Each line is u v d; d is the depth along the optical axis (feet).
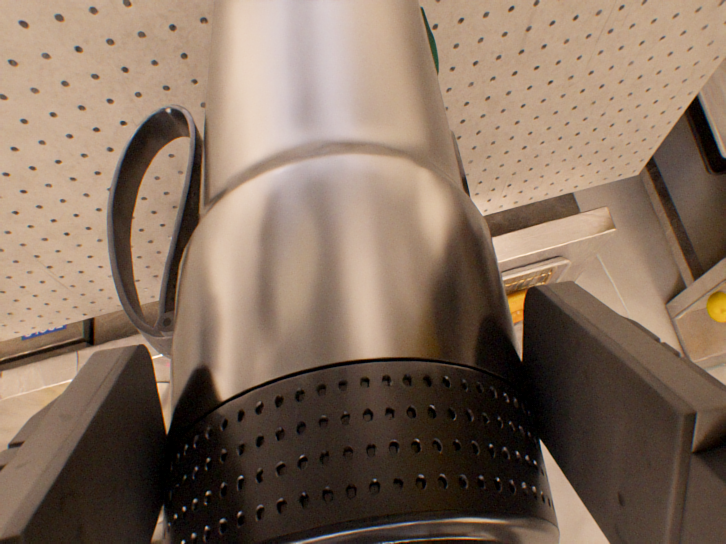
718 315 4.355
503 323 0.275
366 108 0.314
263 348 0.228
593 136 2.206
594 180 2.550
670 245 4.899
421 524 0.192
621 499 0.203
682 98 2.135
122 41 1.278
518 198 2.501
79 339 2.657
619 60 1.827
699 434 0.166
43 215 1.735
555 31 1.629
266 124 0.314
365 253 0.244
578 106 1.996
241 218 0.269
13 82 1.296
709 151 4.762
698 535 0.168
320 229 0.250
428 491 0.196
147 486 0.240
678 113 2.226
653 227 5.282
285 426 0.208
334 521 0.188
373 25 0.364
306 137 0.298
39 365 2.499
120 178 0.452
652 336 0.237
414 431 0.206
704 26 1.808
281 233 0.253
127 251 0.435
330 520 0.189
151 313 2.691
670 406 0.168
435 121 0.355
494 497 0.207
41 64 1.273
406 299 0.236
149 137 0.491
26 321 2.286
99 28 1.233
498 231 2.785
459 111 1.833
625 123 2.185
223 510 0.206
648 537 0.187
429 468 0.200
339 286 0.234
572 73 1.822
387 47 0.358
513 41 1.618
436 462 0.203
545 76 1.798
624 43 1.759
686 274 4.743
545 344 0.260
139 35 1.284
